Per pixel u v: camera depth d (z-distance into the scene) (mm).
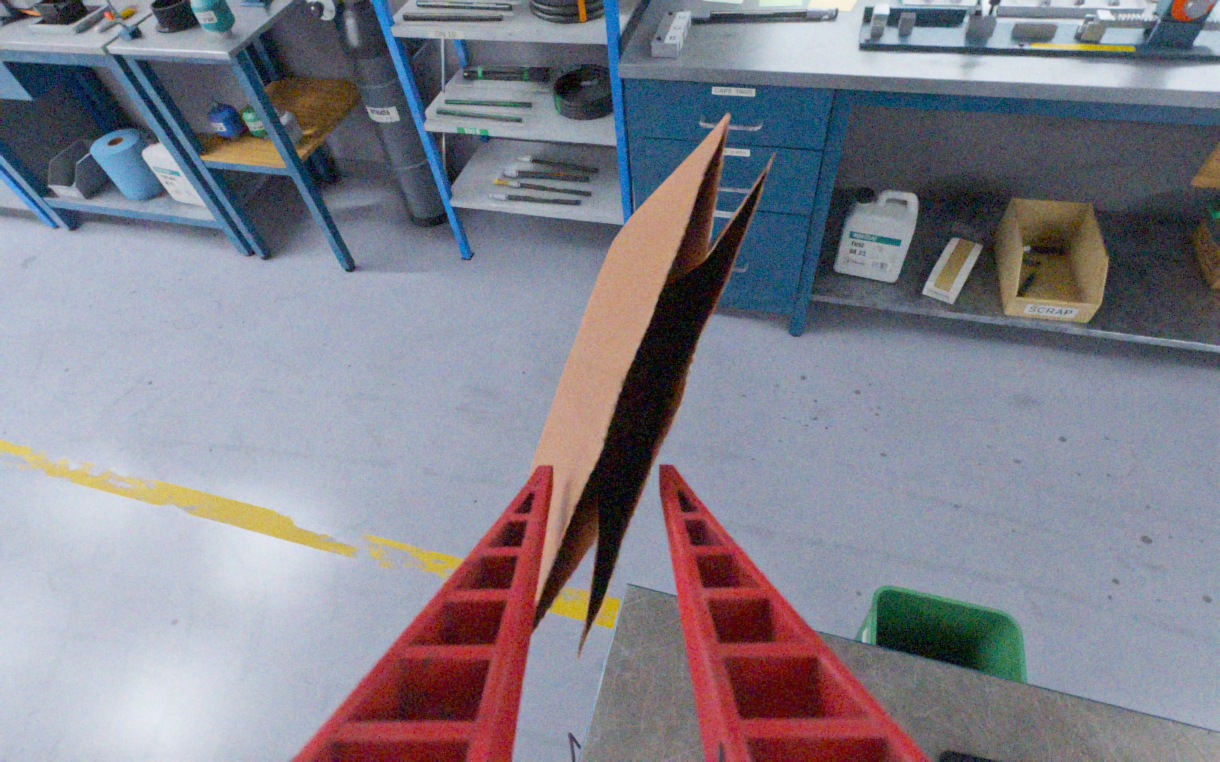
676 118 1635
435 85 2464
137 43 1963
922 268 2019
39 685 1671
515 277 2448
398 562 1783
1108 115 1365
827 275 2040
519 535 146
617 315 213
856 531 1710
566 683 1550
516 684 103
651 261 187
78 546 1914
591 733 680
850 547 1685
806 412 1953
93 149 2568
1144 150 1940
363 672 1612
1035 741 637
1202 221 1933
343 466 1996
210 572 1820
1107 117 1369
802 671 98
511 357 2203
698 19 1641
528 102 2077
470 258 2535
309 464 2013
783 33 1567
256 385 2239
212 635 1708
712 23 1635
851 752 83
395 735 83
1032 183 2112
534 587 130
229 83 2744
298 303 2478
